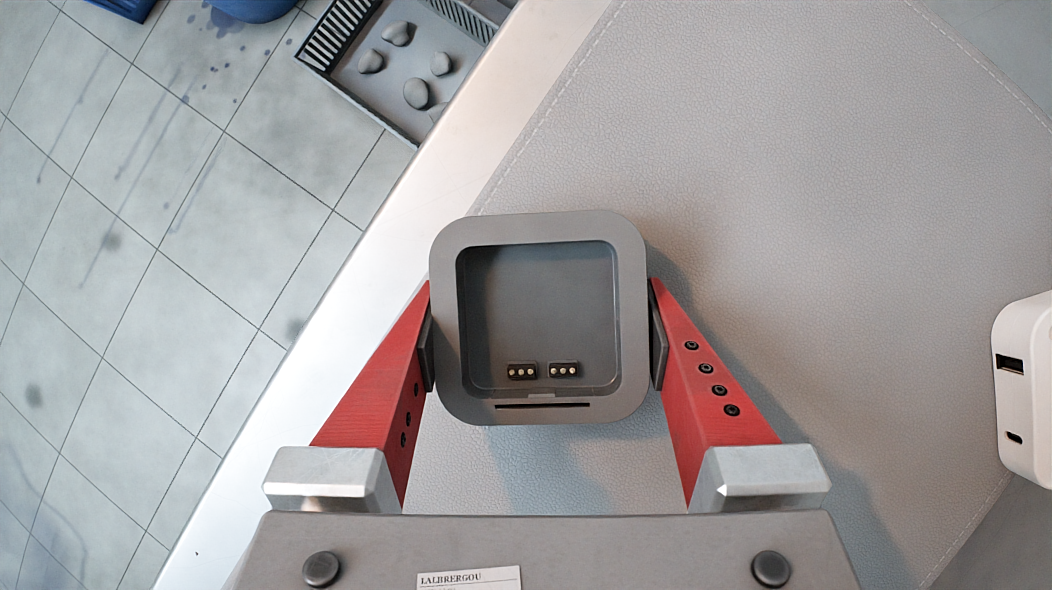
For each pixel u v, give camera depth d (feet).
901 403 0.570
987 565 0.585
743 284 0.574
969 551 0.586
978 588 0.588
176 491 3.708
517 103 0.590
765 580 0.257
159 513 3.735
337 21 3.125
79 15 3.508
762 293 0.573
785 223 0.566
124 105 3.525
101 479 3.759
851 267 0.564
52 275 3.668
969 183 0.546
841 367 0.572
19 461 3.826
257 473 0.646
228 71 3.449
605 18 0.564
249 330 3.567
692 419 0.390
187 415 3.652
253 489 0.648
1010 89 0.533
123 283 3.620
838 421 0.577
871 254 0.561
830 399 0.576
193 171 3.518
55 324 3.695
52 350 3.714
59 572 3.879
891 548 0.582
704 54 0.559
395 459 0.393
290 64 3.413
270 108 3.445
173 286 3.589
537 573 0.271
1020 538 0.579
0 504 3.889
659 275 0.580
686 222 0.574
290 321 3.539
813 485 0.319
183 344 3.614
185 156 3.515
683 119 0.566
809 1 0.546
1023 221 0.543
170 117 3.504
